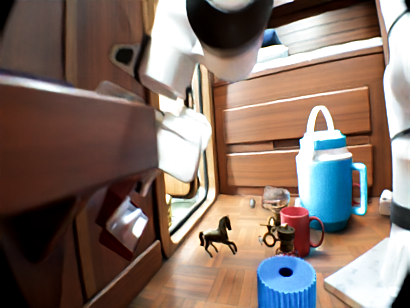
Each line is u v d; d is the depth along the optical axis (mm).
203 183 1140
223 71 291
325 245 557
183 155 305
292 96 1004
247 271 501
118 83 455
